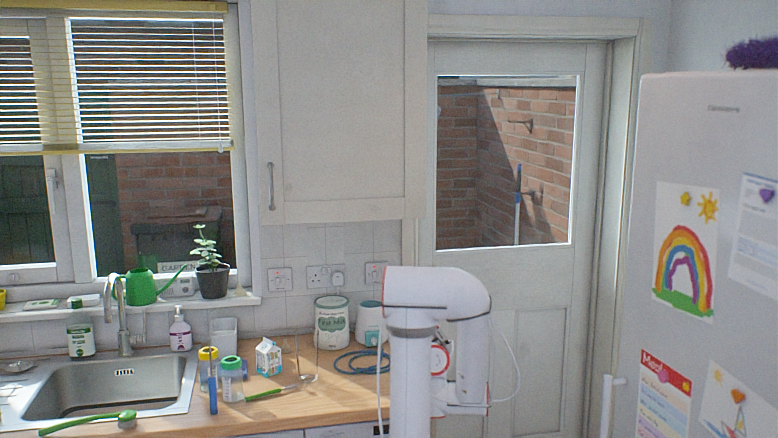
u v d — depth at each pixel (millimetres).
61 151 2161
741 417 1249
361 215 2007
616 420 1702
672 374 1455
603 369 2797
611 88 2629
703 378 1353
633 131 2526
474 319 1404
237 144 2340
